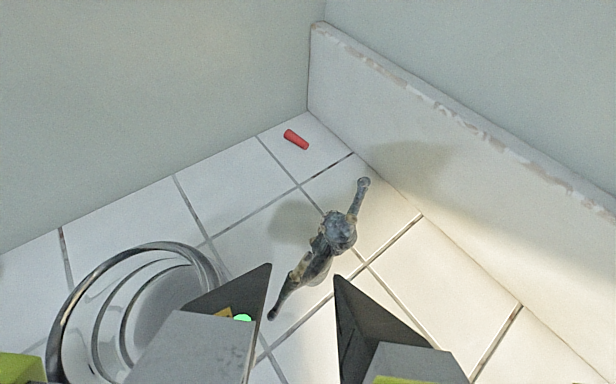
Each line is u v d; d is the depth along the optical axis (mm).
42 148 159
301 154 271
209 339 52
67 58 135
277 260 202
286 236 214
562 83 118
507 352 173
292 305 183
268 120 280
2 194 164
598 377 167
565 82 117
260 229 217
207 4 159
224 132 251
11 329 166
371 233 220
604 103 110
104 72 150
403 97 178
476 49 140
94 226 211
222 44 184
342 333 95
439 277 201
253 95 239
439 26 150
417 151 193
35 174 168
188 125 217
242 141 278
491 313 187
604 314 141
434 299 191
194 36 168
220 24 173
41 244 199
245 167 256
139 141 198
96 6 128
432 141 177
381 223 226
